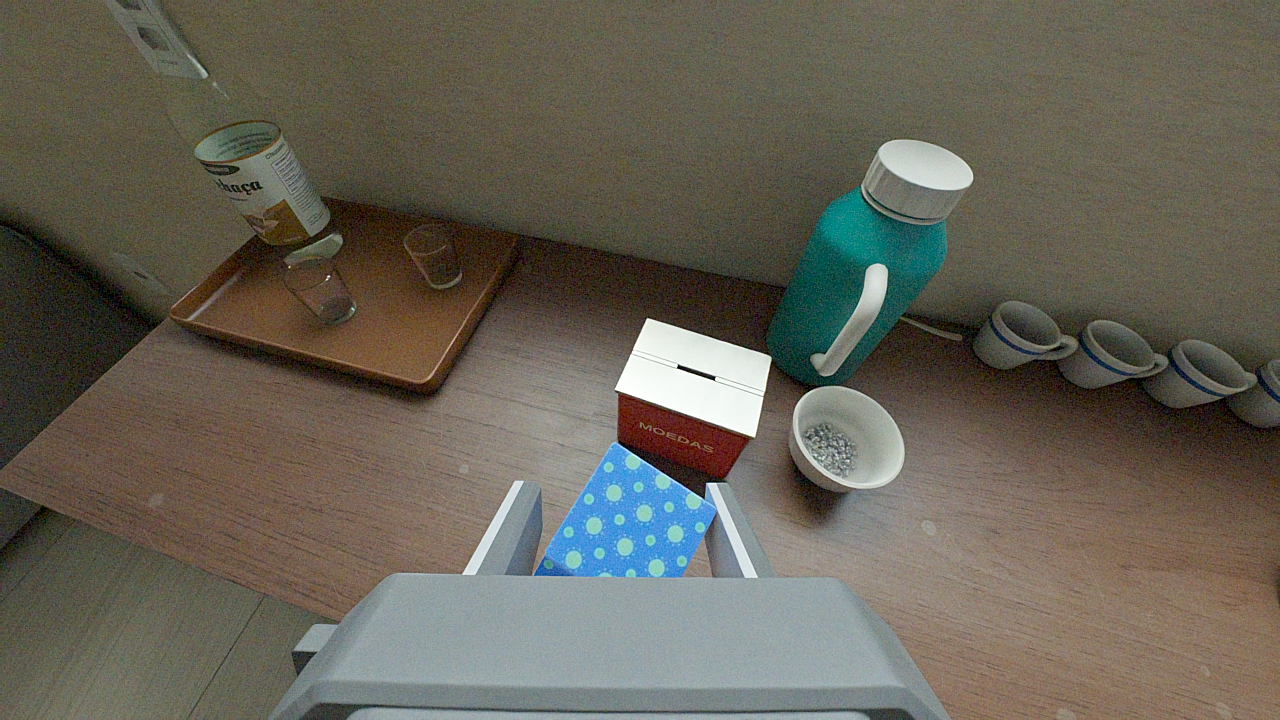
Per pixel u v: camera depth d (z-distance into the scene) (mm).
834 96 345
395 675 65
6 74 559
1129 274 392
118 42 474
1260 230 331
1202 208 332
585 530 128
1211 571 323
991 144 341
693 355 326
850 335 296
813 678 65
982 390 421
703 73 357
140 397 387
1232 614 305
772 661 68
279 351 405
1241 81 268
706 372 317
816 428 371
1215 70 268
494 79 406
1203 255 359
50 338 922
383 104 457
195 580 978
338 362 389
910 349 449
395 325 443
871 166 288
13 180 783
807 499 352
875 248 293
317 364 405
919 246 287
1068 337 402
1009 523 344
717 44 338
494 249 516
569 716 62
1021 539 337
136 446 359
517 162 474
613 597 80
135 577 975
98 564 986
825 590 82
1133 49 273
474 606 77
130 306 1152
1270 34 246
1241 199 319
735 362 323
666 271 507
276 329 435
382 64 421
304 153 542
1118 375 391
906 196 268
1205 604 309
